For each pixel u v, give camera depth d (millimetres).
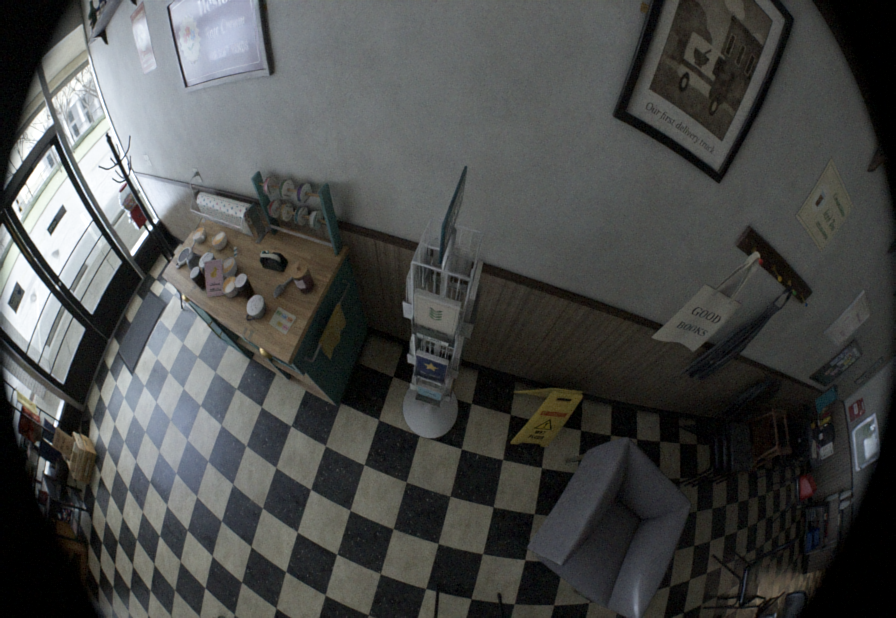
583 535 863
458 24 567
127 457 973
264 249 1296
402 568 1223
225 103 859
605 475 1045
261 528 1170
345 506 1395
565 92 622
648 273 951
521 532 1404
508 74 637
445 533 1383
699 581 930
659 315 1090
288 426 1608
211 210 1249
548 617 1038
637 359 1387
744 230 623
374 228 1234
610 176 748
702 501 1378
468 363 1974
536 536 1147
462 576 1225
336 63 704
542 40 541
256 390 1692
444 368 977
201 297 1080
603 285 1082
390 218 1162
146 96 812
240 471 1343
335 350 1491
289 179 1137
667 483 961
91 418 901
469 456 1678
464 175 595
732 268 749
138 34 467
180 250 1219
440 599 1125
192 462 1244
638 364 1421
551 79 610
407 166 951
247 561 1000
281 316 1103
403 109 792
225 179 1250
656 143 611
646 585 684
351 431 1675
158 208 1882
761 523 1009
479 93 700
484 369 1978
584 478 1208
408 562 1251
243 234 1339
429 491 1527
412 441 1697
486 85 677
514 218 989
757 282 718
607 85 563
